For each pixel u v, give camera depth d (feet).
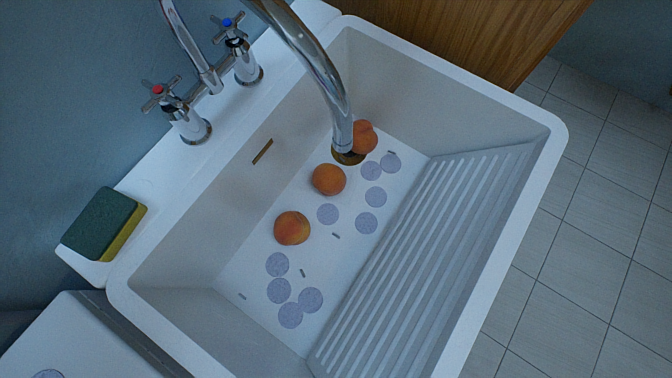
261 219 2.490
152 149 1.656
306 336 2.202
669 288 4.075
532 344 3.856
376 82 2.245
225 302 2.187
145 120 1.563
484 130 2.005
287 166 2.364
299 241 2.282
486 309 1.382
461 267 1.605
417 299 1.690
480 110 1.884
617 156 4.722
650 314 3.969
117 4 1.173
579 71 5.257
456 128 2.148
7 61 0.992
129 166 1.632
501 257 1.459
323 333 2.151
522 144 1.887
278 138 1.982
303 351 2.170
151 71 1.445
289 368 1.799
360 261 2.377
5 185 1.178
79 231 1.399
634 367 3.769
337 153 2.687
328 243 2.424
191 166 1.619
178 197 1.562
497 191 1.789
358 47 2.054
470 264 1.596
